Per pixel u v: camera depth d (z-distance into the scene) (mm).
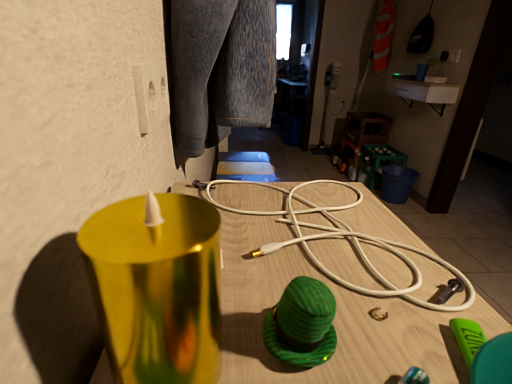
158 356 157
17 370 151
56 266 185
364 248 361
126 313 143
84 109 221
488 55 1815
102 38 252
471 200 2541
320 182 551
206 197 476
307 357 215
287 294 218
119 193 292
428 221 2176
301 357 214
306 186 531
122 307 142
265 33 508
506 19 1736
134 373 163
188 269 143
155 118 389
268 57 525
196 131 535
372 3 3098
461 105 1975
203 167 1267
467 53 1944
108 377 208
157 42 447
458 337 238
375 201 484
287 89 5069
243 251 347
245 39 499
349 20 3151
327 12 3104
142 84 335
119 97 292
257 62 518
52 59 181
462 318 252
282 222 412
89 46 229
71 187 203
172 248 141
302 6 6043
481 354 157
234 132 4521
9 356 146
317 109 3530
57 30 186
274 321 242
